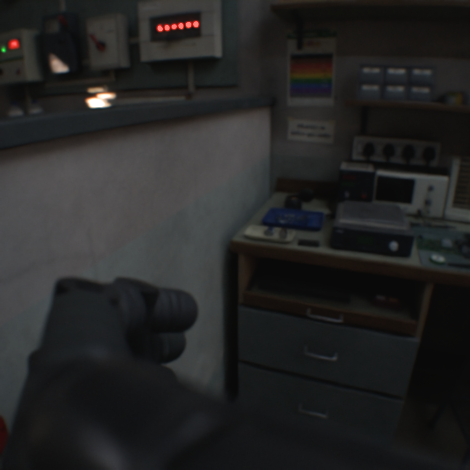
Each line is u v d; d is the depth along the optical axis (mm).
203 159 936
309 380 1156
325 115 1438
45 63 1843
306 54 1385
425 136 1321
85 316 53
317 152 1499
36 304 471
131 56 1644
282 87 1464
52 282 496
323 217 1212
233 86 1537
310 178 1546
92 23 1568
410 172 1312
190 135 851
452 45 1183
